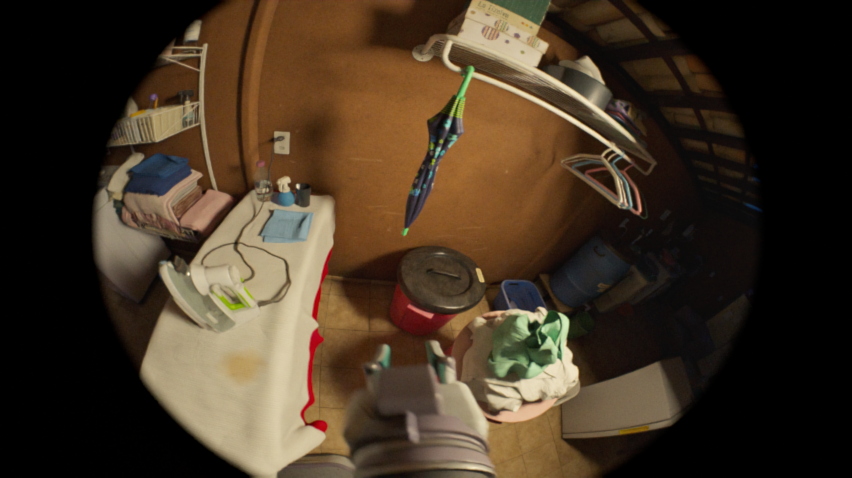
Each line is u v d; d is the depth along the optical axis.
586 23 0.441
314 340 0.692
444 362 0.154
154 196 0.453
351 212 1.096
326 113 0.707
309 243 0.685
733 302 0.982
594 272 1.294
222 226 0.596
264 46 0.418
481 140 0.886
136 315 0.520
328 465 0.376
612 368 1.312
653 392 0.468
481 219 1.249
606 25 0.400
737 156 0.473
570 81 0.478
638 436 0.577
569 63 0.481
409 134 0.834
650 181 1.160
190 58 0.303
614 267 1.183
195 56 0.300
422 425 0.060
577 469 0.465
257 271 0.527
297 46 0.466
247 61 0.427
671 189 1.257
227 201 0.827
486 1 0.330
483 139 0.883
